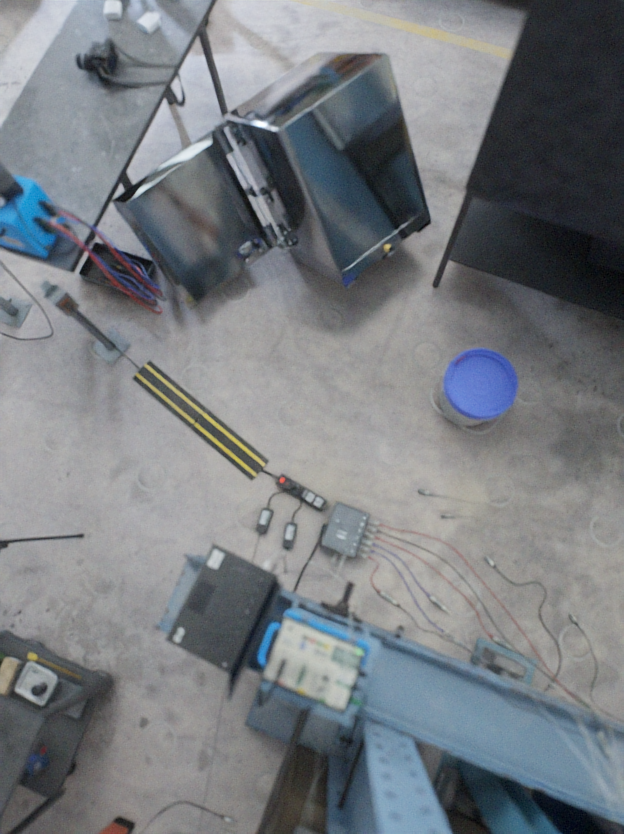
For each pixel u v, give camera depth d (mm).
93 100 2077
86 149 2023
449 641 2244
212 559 1763
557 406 2468
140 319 2644
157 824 2119
